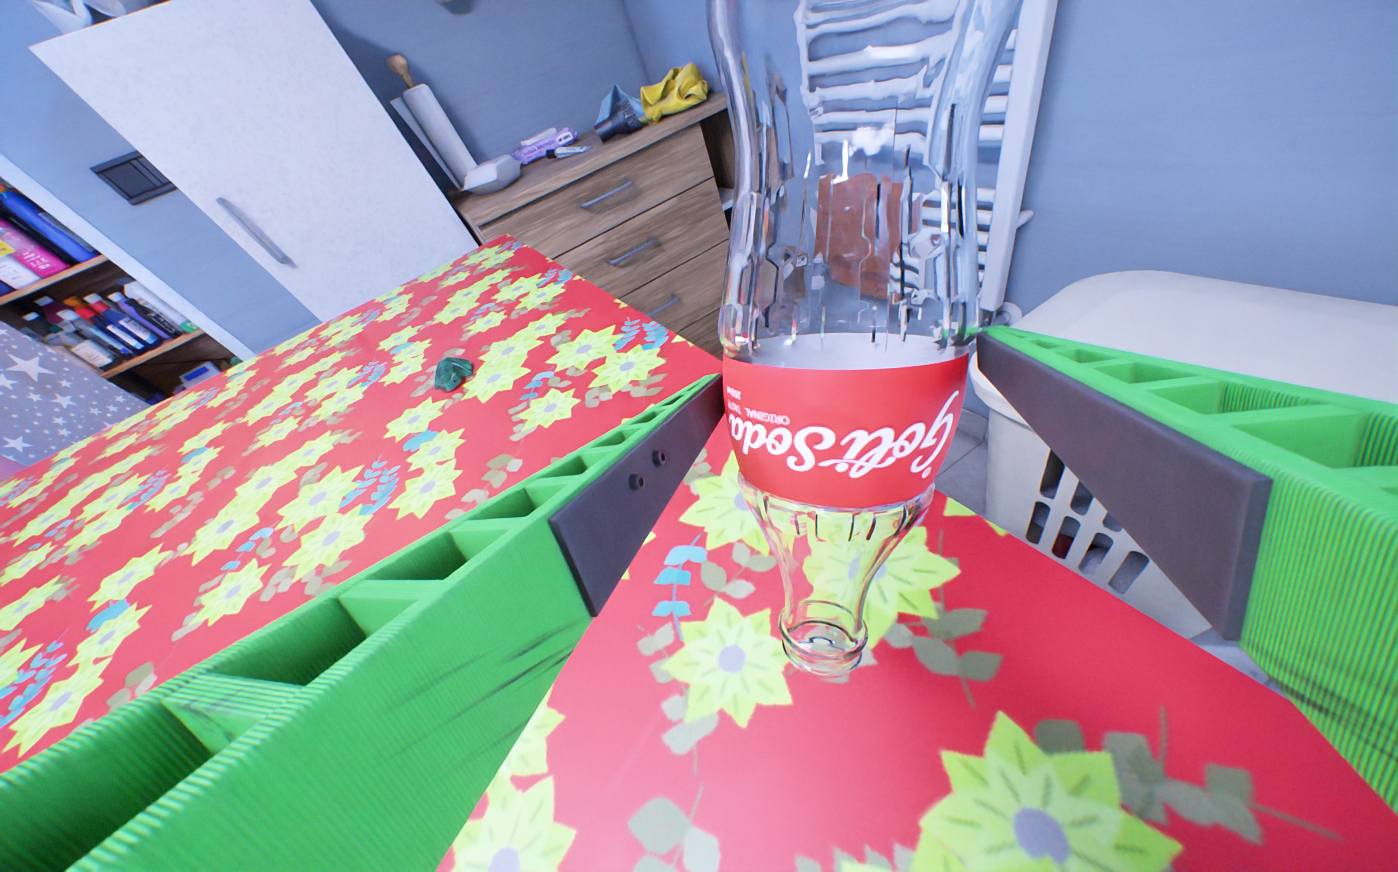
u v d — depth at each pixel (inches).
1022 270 33.49
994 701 6.28
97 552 17.44
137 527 17.94
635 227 46.27
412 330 25.04
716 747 6.87
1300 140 20.19
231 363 78.96
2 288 58.93
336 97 34.54
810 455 3.52
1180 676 5.90
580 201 42.50
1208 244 24.63
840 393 3.25
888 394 3.22
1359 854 4.58
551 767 7.36
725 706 7.23
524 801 7.13
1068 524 28.41
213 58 30.82
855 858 5.61
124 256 42.28
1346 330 18.88
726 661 7.71
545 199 40.99
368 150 36.90
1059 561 29.68
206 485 18.79
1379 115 18.30
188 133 31.93
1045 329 24.11
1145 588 25.11
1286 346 19.17
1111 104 24.32
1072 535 28.57
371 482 15.14
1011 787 5.64
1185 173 23.68
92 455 26.23
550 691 8.26
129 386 75.85
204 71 30.92
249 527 15.42
